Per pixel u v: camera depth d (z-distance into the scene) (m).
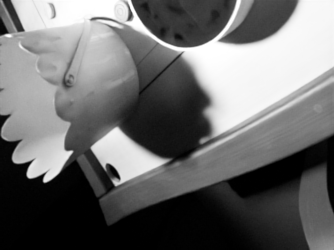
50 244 2.374
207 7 0.216
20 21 0.530
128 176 0.407
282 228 0.539
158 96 0.328
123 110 0.321
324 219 0.296
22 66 0.350
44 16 0.458
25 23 0.516
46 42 0.269
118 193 0.402
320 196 0.313
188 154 0.299
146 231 1.608
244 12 0.223
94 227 1.701
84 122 0.257
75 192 1.313
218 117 0.283
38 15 0.472
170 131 0.328
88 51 0.294
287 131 0.221
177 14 0.234
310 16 0.213
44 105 0.368
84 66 0.276
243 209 0.590
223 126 0.281
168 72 0.311
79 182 2.048
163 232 0.574
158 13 0.247
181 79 0.302
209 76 0.279
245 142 0.247
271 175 0.531
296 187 0.503
